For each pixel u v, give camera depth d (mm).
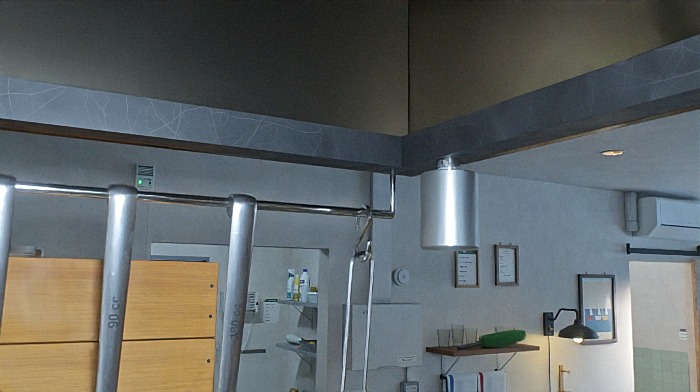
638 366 5857
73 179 2545
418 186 3445
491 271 3649
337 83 544
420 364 3196
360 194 3246
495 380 3488
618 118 363
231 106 491
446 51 537
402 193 3384
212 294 643
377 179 3269
